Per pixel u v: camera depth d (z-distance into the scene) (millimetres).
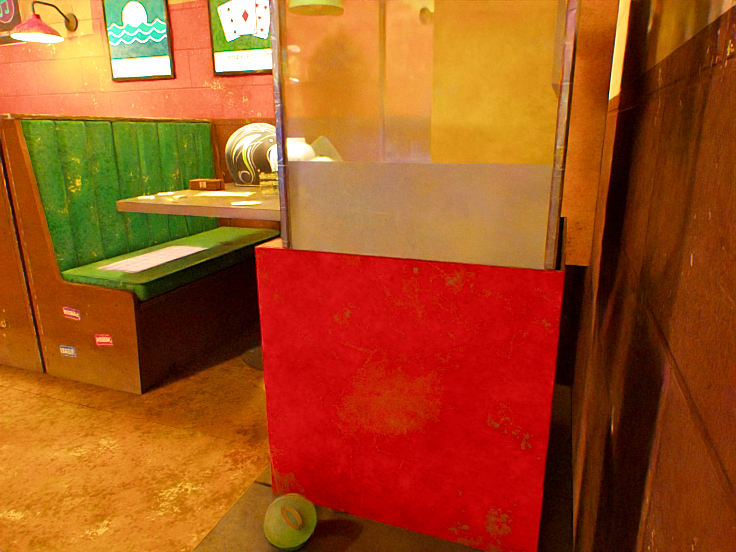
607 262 938
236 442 1671
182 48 2841
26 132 1886
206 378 2106
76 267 2128
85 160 2118
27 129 1886
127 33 2925
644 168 600
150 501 1406
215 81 2821
